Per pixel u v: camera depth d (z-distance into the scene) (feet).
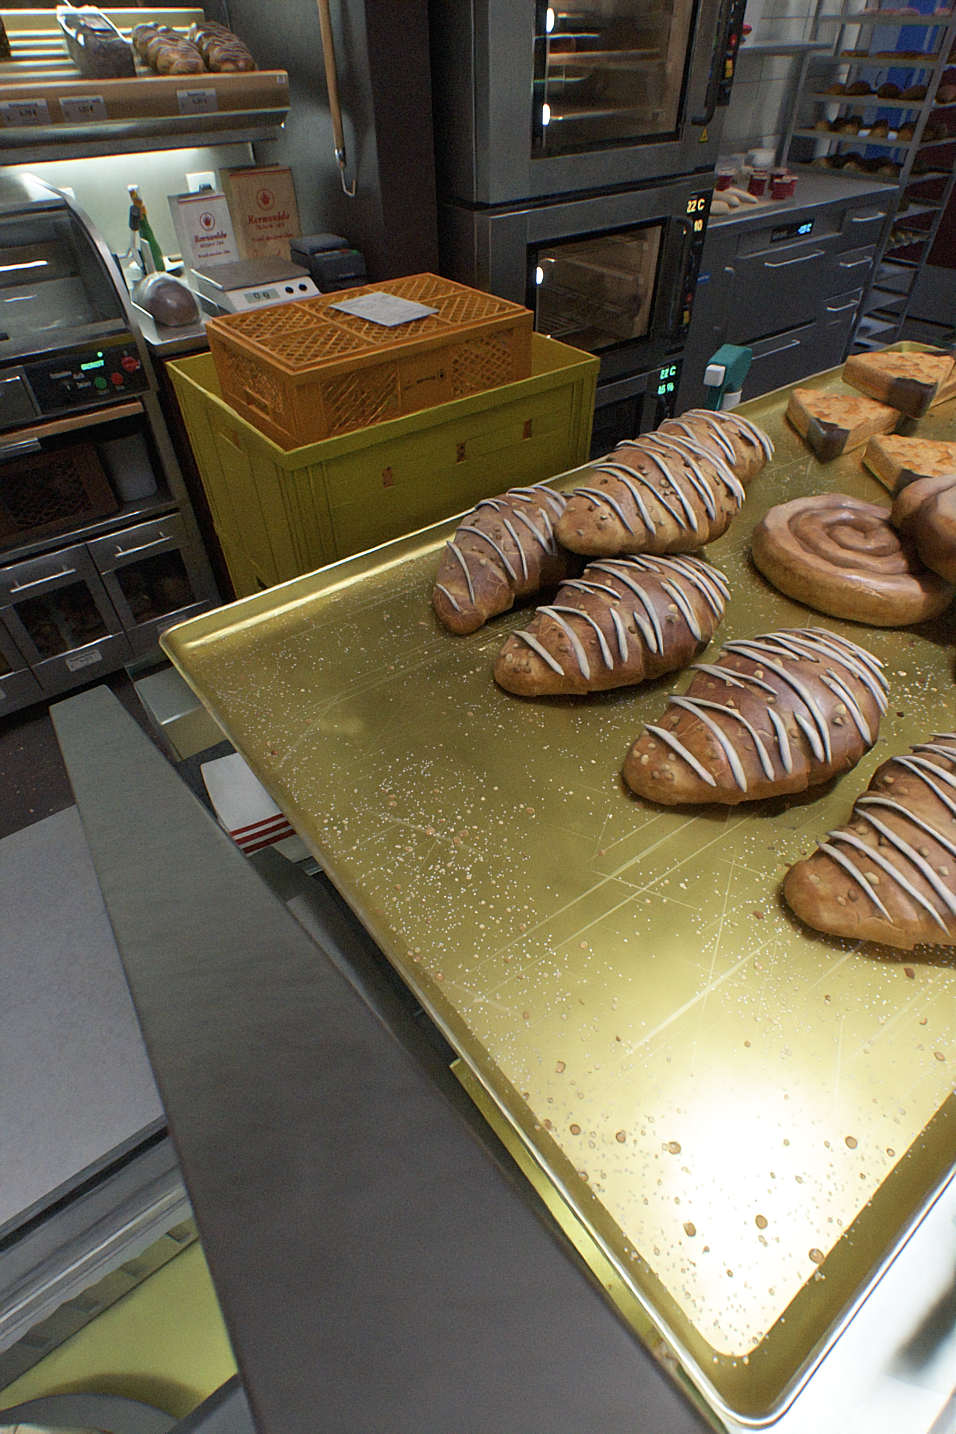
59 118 5.057
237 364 5.067
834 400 1.841
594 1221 0.653
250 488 5.159
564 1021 0.793
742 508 1.587
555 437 5.660
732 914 0.885
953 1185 0.720
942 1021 0.792
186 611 6.986
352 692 1.171
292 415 4.680
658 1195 0.678
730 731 0.961
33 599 6.992
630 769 1.008
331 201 6.448
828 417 1.762
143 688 1.246
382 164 5.731
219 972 0.543
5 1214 1.470
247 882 0.655
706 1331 0.609
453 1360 0.275
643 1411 0.246
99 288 5.517
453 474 5.237
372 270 6.406
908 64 9.574
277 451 4.398
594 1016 0.797
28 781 6.264
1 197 5.349
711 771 0.949
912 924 0.799
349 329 4.946
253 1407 0.281
